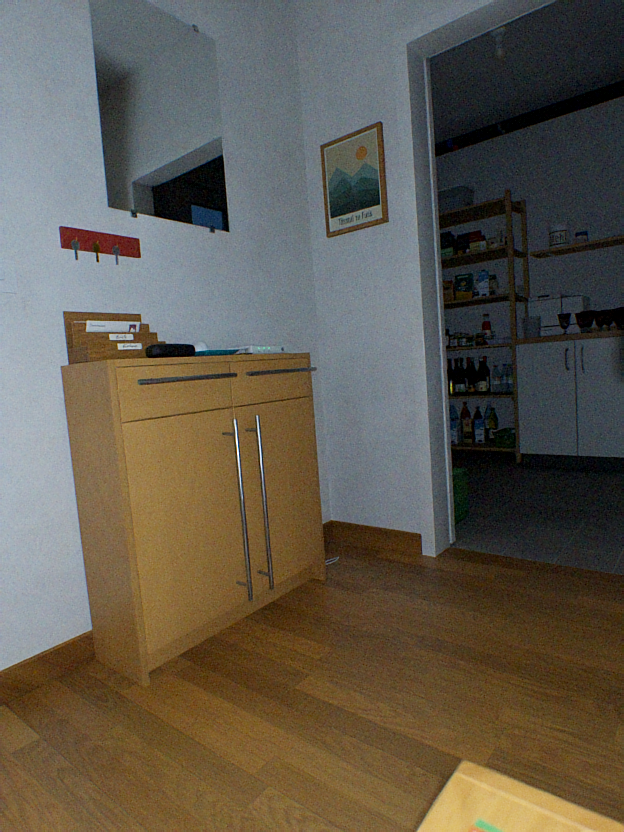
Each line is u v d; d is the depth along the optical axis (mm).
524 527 2371
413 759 1031
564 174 3743
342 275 2237
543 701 1173
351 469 2327
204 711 1230
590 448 3327
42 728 1203
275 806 941
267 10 2095
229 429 1581
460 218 4082
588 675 1253
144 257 1650
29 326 1374
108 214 1552
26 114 1363
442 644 1448
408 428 2123
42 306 1400
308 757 1058
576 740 1044
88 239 1486
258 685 1320
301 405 1850
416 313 2028
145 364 1352
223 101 1910
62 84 1438
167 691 1320
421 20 1875
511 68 3209
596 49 3049
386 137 2032
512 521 2469
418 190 1991
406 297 2060
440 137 4169
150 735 1157
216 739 1131
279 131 2153
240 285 1979
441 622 1571
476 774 417
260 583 1684
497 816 376
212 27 1867
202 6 1830
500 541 2217
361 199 2117
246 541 1550
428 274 2055
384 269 2107
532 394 3515
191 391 1469
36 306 1388
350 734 1117
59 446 1437
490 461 3910
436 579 1883
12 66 1334
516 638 1447
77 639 1459
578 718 1107
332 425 2365
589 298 3632
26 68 1361
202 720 1198
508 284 4085
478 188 4141
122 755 1099
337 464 2373
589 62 3188
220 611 1550
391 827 879
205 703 1261
